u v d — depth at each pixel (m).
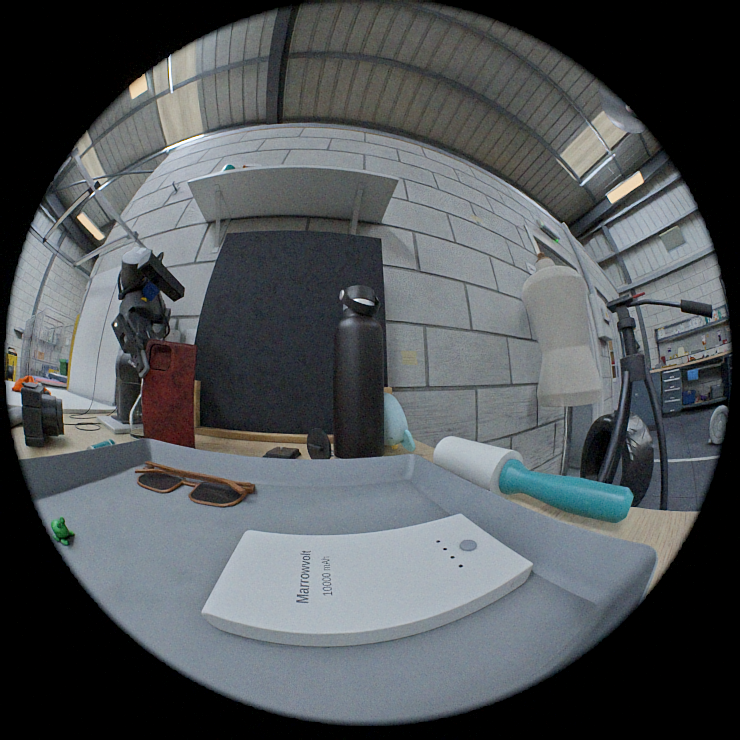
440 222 0.861
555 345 0.613
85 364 0.278
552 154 1.615
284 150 0.754
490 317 0.825
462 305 0.794
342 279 0.514
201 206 0.508
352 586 0.053
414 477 0.210
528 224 1.156
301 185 0.546
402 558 0.072
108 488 0.055
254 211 0.626
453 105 1.436
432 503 0.153
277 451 0.290
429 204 0.873
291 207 0.645
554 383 0.590
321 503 0.157
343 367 0.278
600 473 0.188
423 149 1.027
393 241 0.770
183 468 0.160
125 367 0.244
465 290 0.818
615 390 1.729
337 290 0.505
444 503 0.146
